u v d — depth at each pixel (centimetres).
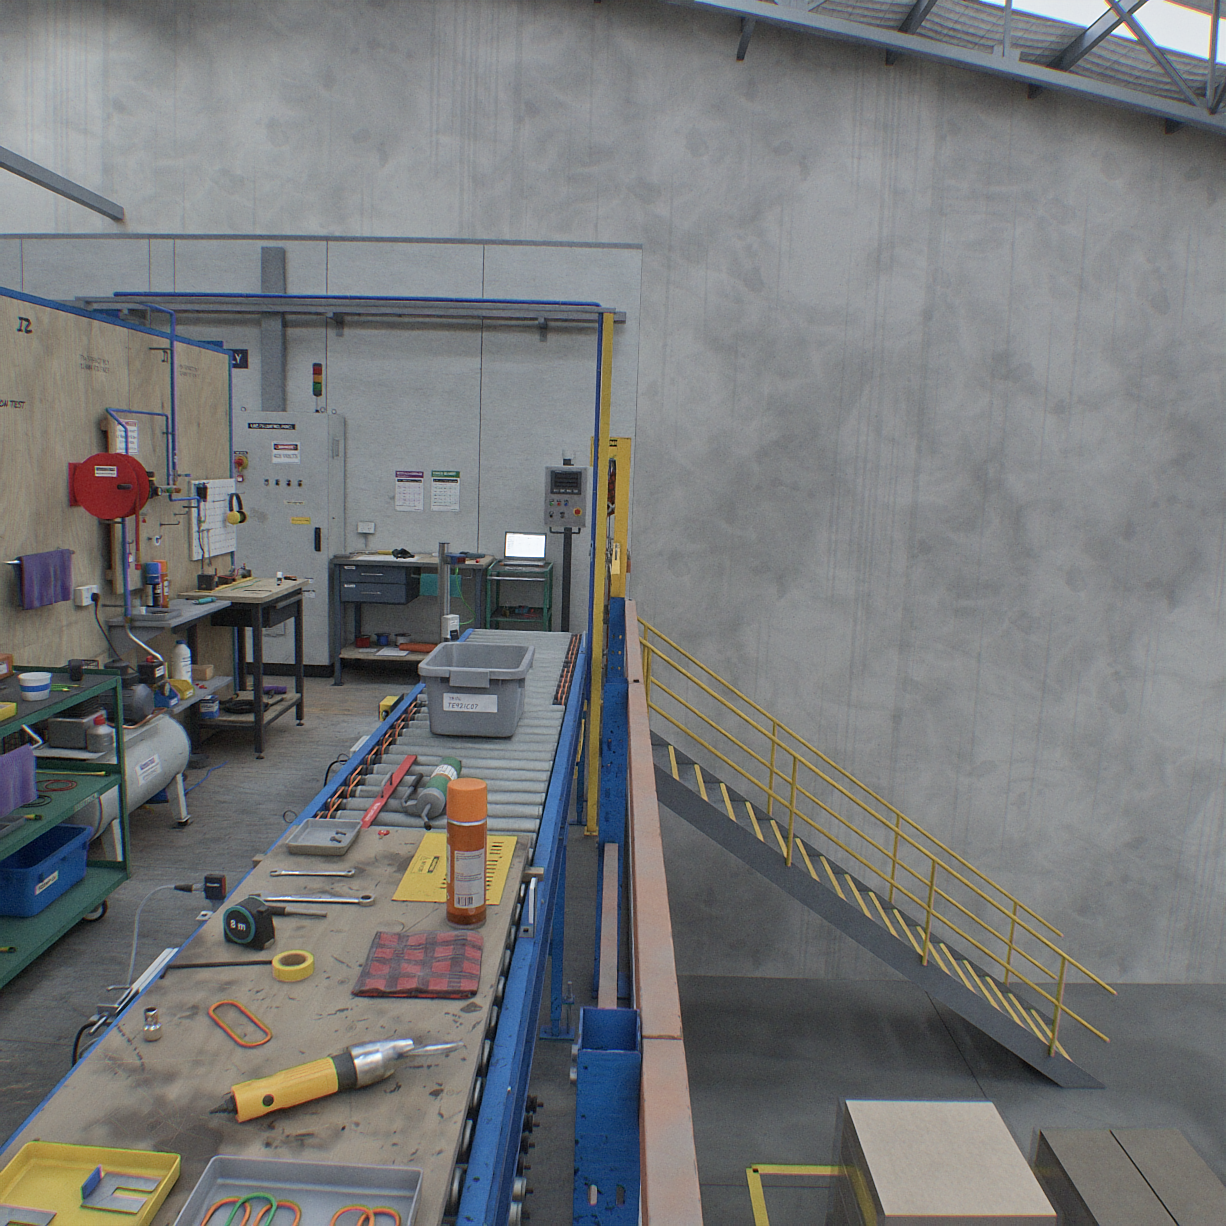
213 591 516.9
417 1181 97.8
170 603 486.2
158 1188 96.3
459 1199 105.3
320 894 166.5
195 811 441.5
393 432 728.2
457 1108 112.2
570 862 403.1
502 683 273.7
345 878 173.4
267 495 692.7
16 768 257.8
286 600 549.4
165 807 444.5
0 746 357.1
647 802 190.4
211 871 379.0
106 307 692.6
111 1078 113.8
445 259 709.2
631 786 203.5
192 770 497.9
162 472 470.4
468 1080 117.6
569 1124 240.8
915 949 939.6
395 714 300.1
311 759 524.7
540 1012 291.2
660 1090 101.8
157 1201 92.8
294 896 163.8
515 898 169.4
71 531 401.7
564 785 261.4
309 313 711.6
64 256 710.7
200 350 520.5
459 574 743.7
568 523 677.8
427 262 709.6
